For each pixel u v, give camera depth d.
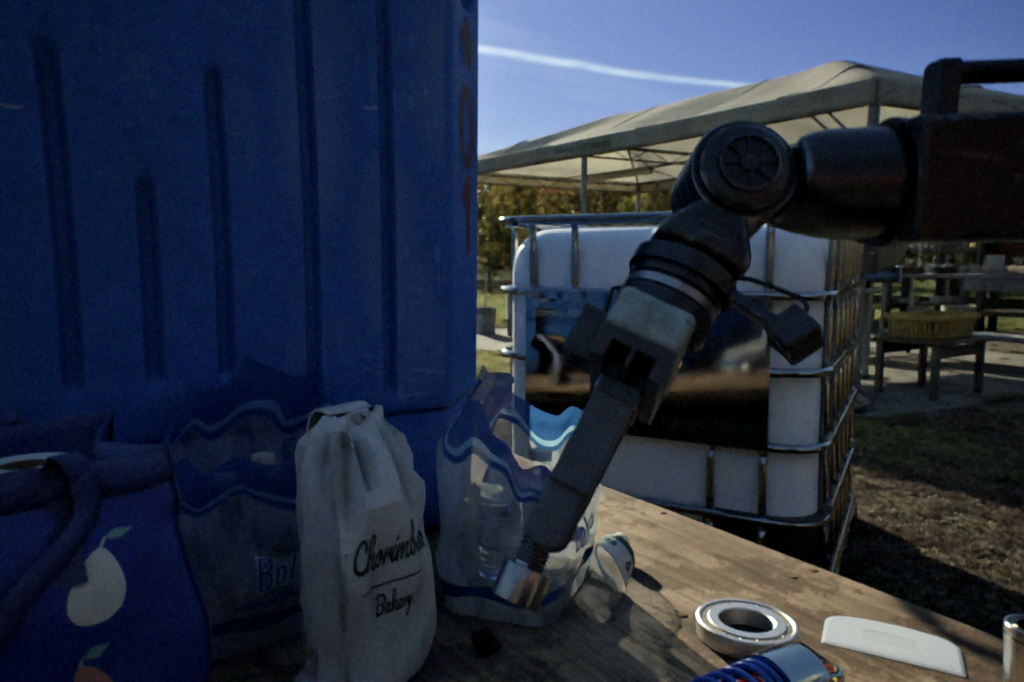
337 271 1.209
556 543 0.449
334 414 0.909
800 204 0.514
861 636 1.025
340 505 0.858
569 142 8.069
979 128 0.497
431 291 1.305
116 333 1.052
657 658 0.959
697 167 0.504
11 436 0.839
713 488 2.290
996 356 8.407
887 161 0.499
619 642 0.995
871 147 0.503
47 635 0.669
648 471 2.388
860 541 2.983
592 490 0.462
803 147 0.504
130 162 1.043
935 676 0.946
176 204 1.076
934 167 0.498
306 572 0.868
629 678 0.915
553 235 2.517
